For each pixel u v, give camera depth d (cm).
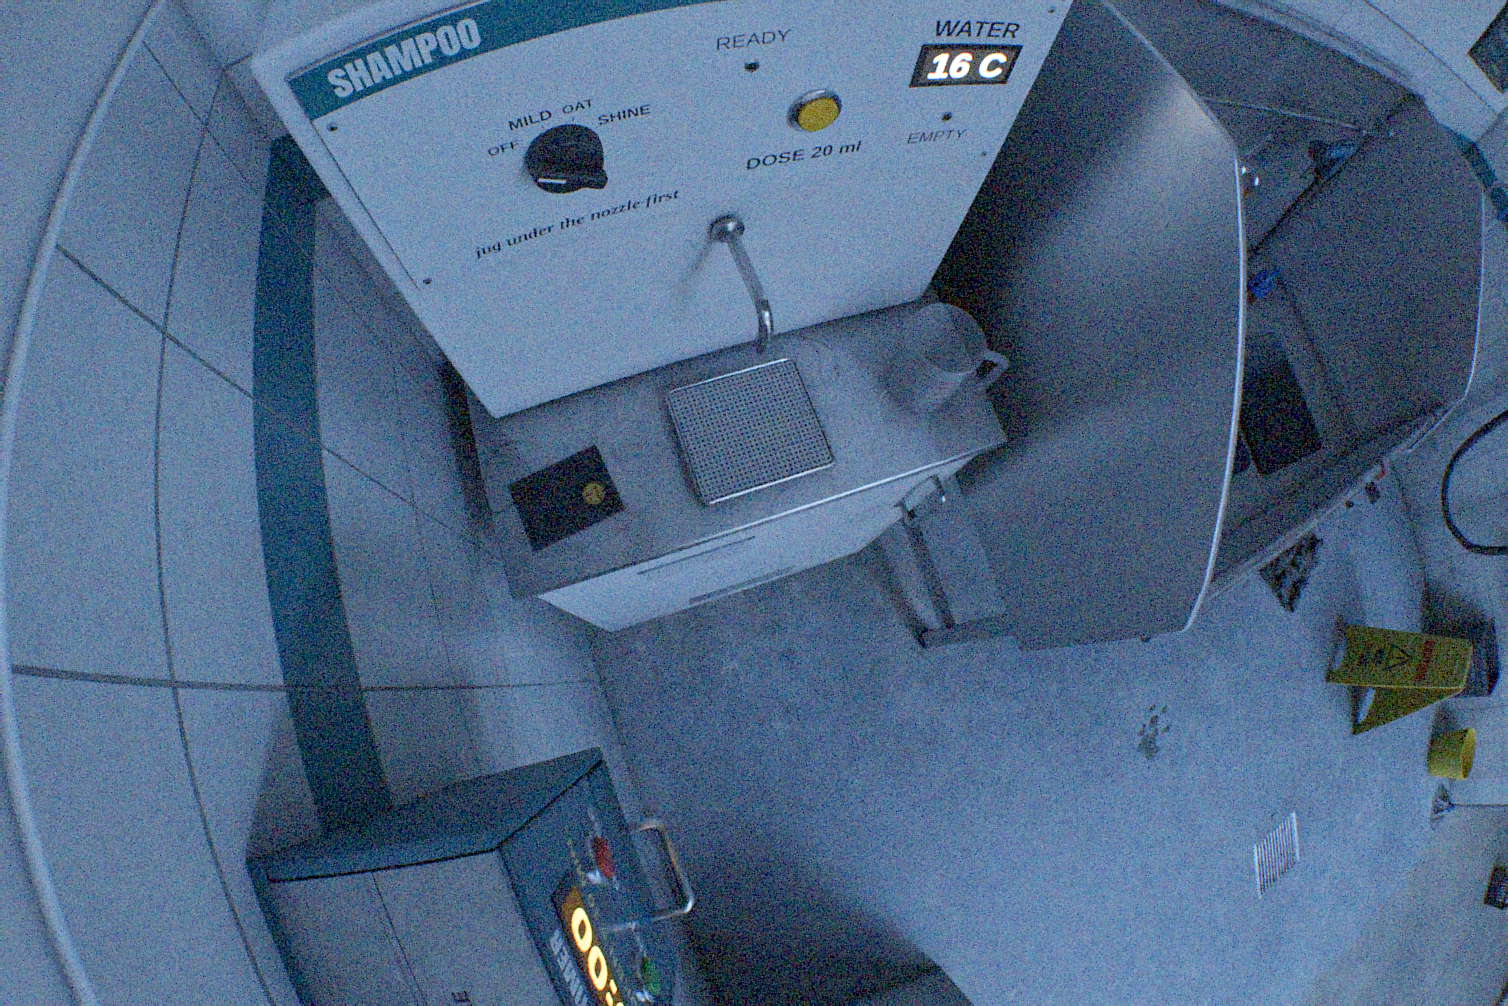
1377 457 79.8
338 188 36.4
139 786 17.7
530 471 77.4
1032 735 152.9
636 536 75.4
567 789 38.4
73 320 19.2
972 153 53.0
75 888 11.7
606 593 95.6
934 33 37.3
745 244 60.5
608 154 42.8
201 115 31.4
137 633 20.9
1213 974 126.6
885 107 44.9
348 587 45.0
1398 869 125.0
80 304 19.8
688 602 140.8
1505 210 68.9
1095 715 153.7
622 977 31.2
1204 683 154.6
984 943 137.5
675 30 33.4
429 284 49.6
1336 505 72.7
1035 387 79.3
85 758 15.2
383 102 31.0
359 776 36.8
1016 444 88.6
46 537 16.3
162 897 16.0
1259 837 139.3
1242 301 41.1
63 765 13.8
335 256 57.5
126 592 20.9
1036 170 62.1
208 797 21.8
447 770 51.4
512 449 78.1
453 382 98.2
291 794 28.6
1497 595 112.2
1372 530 166.6
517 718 78.2
